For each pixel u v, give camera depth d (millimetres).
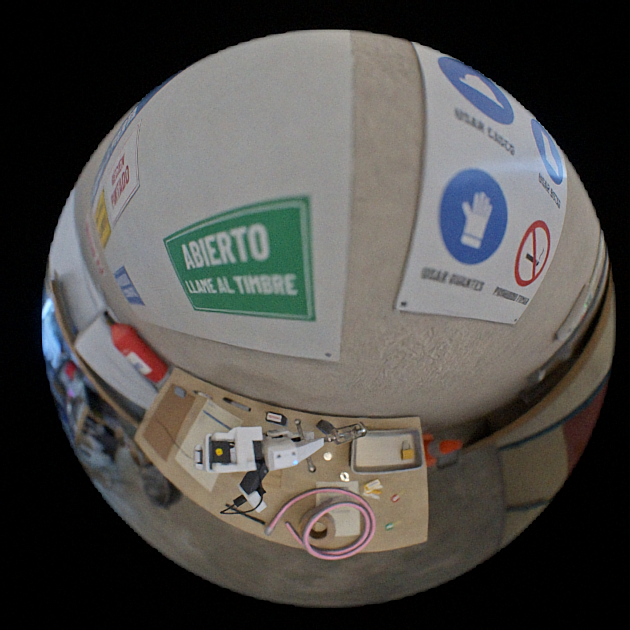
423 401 329
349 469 296
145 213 71
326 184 75
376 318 158
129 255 108
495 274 93
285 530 134
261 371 290
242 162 61
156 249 107
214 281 135
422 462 258
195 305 166
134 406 698
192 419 348
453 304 127
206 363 348
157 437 229
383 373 233
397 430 352
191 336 256
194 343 276
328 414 468
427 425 645
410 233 96
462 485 441
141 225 80
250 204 84
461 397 321
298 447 146
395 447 334
